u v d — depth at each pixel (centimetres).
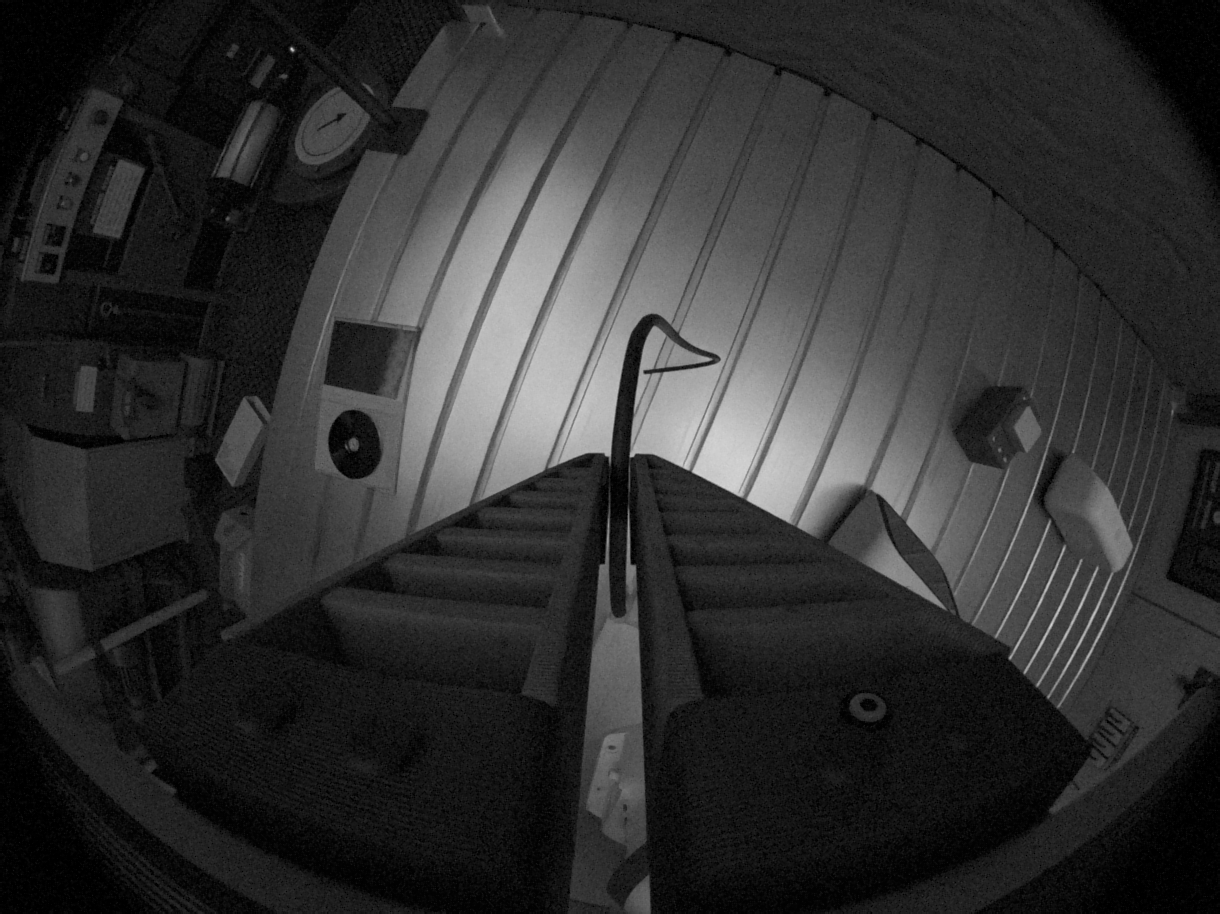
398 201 41.5
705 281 40.9
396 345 43.3
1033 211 34.6
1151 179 16.1
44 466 66.2
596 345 43.5
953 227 37.9
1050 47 14.1
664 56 38.1
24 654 51.5
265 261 120.1
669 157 39.4
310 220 117.4
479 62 38.7
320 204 104.3
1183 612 40.2
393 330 43.2
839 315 40.4
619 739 45.3
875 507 37.8
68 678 73.0
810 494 42.9
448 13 36.0
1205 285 18.1
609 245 41.0
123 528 101.3
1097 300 36.6
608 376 42.6
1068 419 39.3
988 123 27.9
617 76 38.4
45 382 60.6
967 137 31.9
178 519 132.2
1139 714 41.5
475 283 42.3
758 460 43.9
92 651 73.3
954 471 41.4
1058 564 41.6
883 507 38.6
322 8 91.8
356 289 43.0
